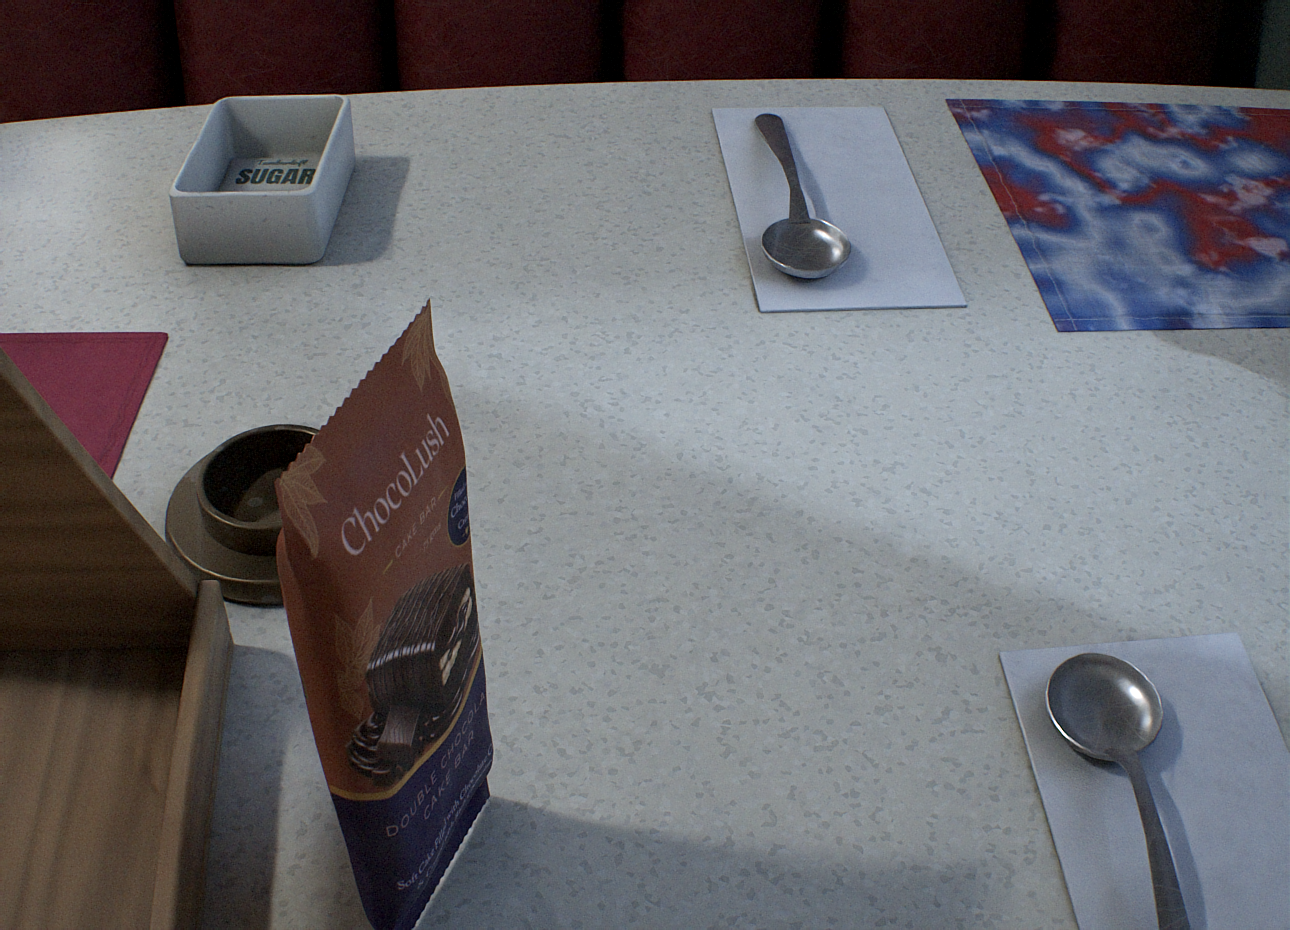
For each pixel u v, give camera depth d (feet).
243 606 1.968
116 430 2.223
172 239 2.613
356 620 1.272
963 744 1.813
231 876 1.656
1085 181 2.786
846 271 2.535
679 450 2.206
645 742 1.816
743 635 1.944
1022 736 1.821
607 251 2.581
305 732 1.816
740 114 2.929
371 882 1.496
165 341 2.387
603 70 4.653
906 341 2.406
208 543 1.996
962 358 2.376
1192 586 2.009
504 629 1.947
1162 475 2.177
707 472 2.172
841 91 3.026
